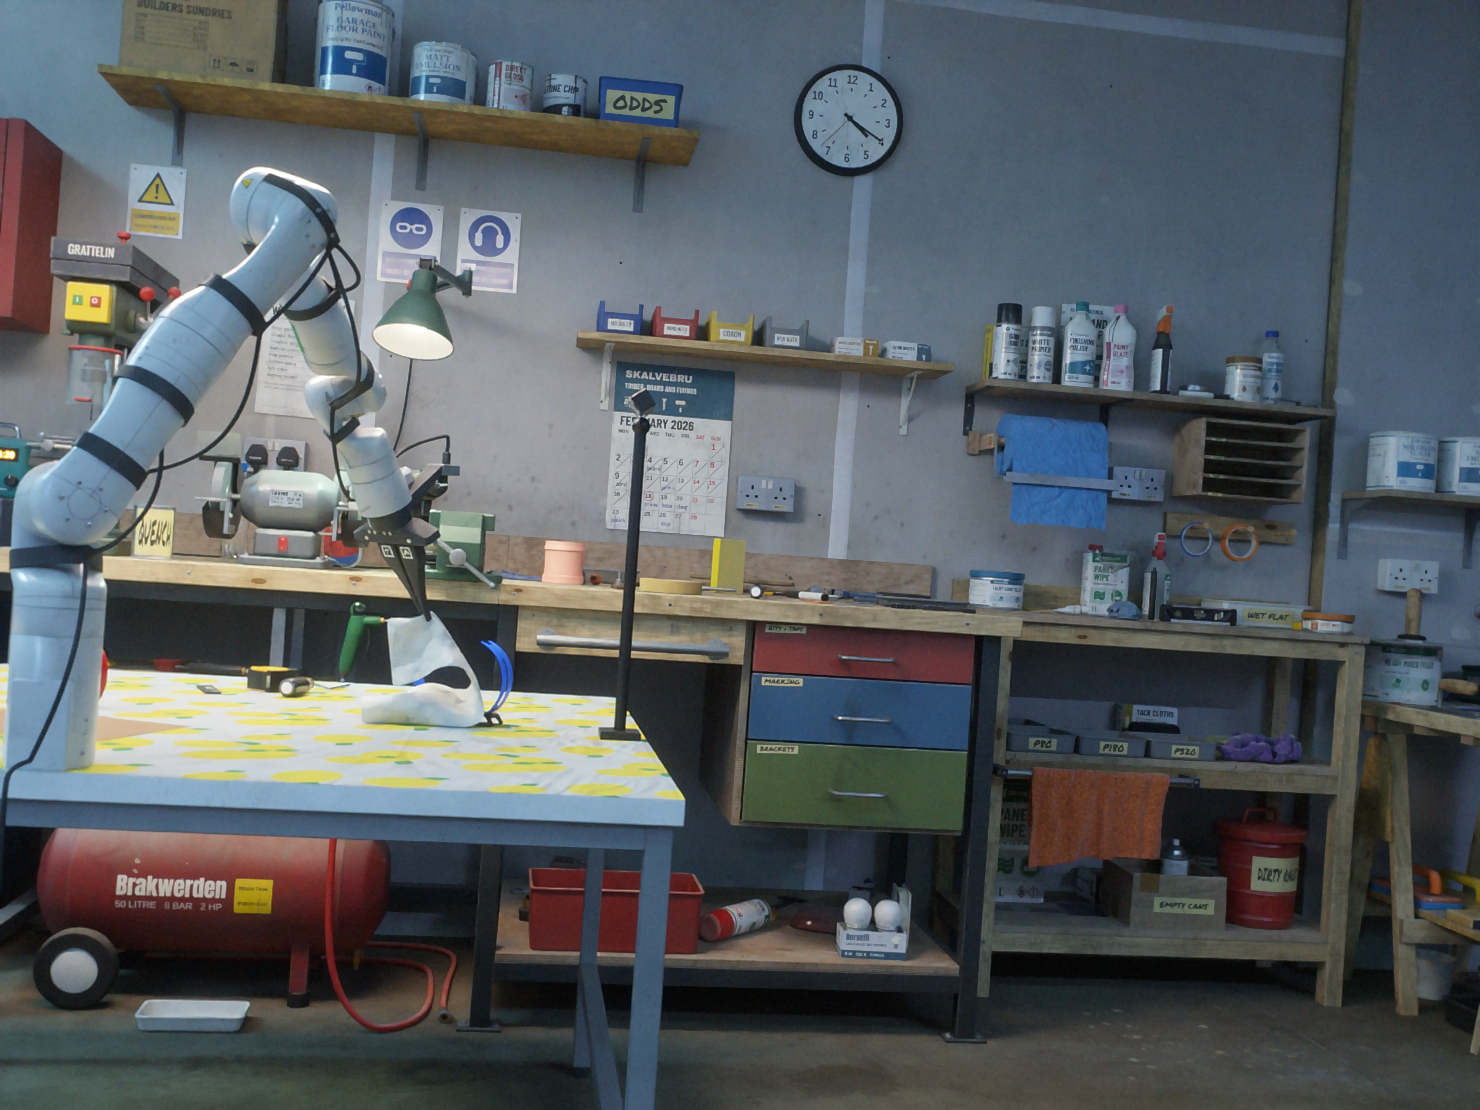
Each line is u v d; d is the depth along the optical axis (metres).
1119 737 3.661
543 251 3.671
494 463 3.656
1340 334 3.899
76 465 1.565
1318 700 3.888
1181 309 3.912
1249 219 3.939
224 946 3.012
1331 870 3.573
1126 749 3.495
